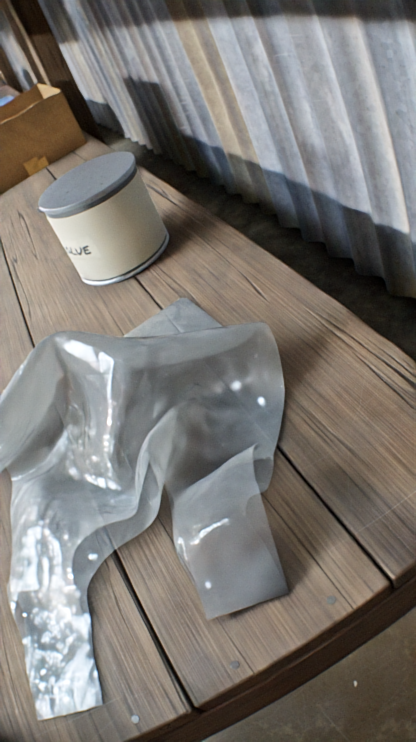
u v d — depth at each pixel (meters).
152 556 0.366
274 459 0.392
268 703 0.322
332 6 0.517
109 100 1.681
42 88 1.239
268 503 0.367
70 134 1.100
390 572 0.300
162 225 0.663
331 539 0.331
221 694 0.278
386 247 0.736
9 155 1.060
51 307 0.658
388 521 0.325
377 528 0.324
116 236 0.606
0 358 0.618
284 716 0.429
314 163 0.789
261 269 0.563
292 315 0.497
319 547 0.330
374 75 0.529
